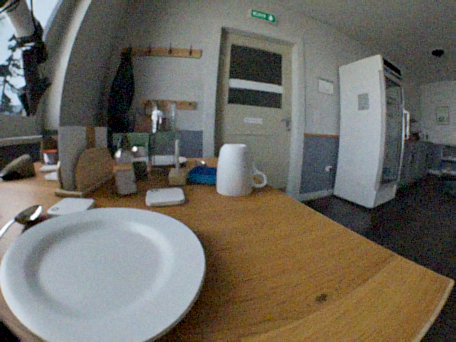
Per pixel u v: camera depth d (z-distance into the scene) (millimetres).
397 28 1582
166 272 97
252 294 94
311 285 99
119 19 1098
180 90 1464
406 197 1833
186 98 1491
